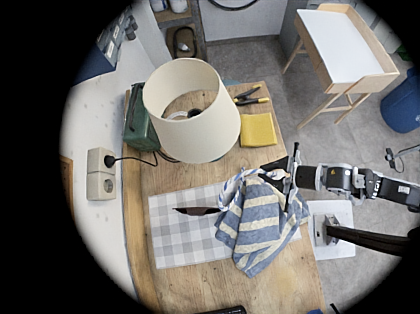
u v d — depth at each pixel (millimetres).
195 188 611
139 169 611
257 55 1988
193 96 729
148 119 543
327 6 1193
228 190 615
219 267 535
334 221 984
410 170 1645
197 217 580
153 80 329
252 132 678
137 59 779
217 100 306
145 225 560
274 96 1816
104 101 496
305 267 547
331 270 1318
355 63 1058
